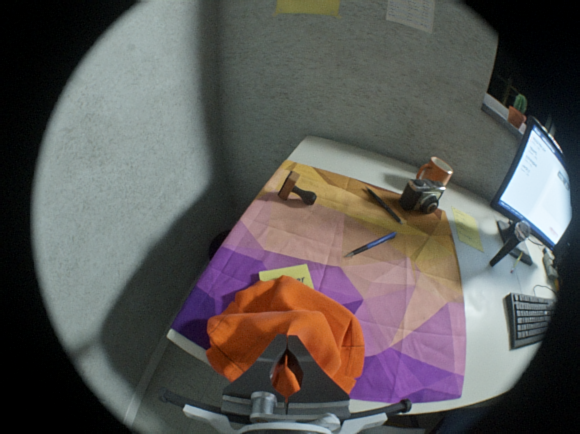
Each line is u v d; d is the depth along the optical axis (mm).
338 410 83
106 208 368
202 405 76
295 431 57
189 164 690
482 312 255
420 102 485
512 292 255
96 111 237
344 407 85
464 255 360
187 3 271
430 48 343
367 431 280
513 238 268
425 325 251
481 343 209
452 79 380
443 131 513
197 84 548
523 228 235
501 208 362
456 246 378
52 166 157
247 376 107
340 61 485
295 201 425
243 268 305
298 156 564
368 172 544
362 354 221
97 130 265
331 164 550
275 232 362
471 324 242
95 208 327
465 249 373
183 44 385
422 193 403
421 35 325
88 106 206
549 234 275
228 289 276
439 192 414
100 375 263
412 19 296
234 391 90
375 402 172
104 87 225
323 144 639
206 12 364
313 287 284
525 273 317
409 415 505
